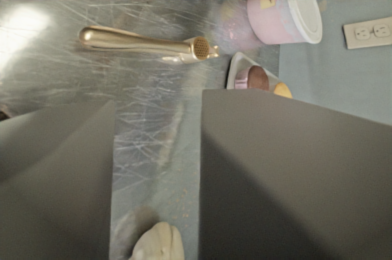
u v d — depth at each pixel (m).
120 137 0.192
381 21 0.459
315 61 0.513
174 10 0.287
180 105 0.249
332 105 0.428
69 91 0.174
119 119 0.196
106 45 0.174
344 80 0.442
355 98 0.408
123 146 0.192
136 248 0.163
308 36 0.362
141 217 0.186
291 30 0.372
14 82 0.152
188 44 0.248
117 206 0.175
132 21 0.235
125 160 0.190
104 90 0.194
